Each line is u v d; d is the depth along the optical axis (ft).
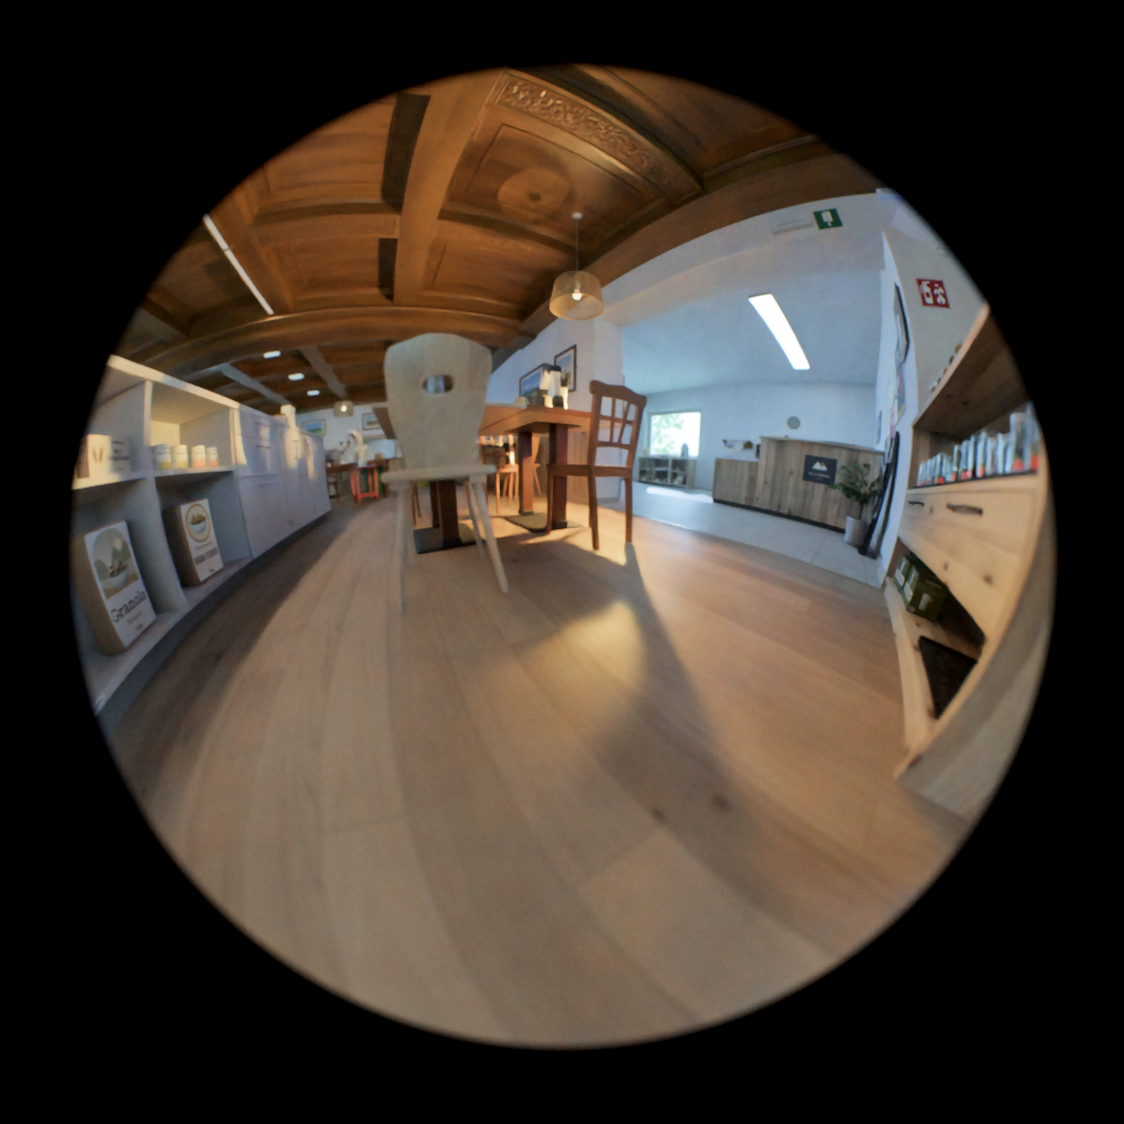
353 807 0.745
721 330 8.653
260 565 3.577
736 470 10.988
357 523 7.206
